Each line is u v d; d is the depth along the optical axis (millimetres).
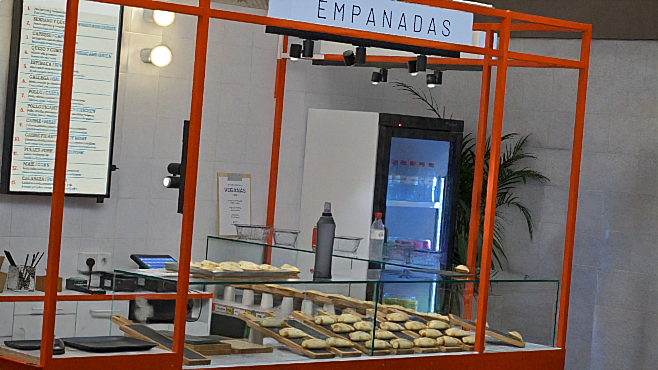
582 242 9017
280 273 6436
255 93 8765
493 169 7074
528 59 7175
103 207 8136
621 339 8816
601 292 8917
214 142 8595
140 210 8295
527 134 9308
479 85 9565
